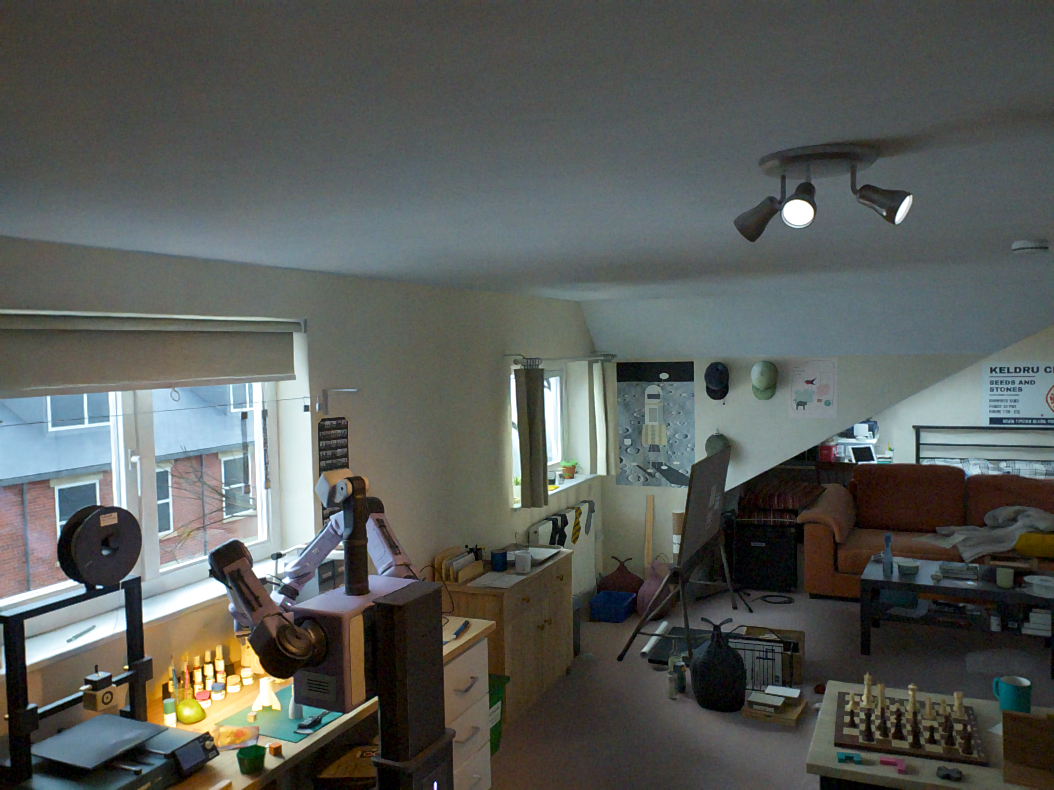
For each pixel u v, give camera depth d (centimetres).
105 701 217.2
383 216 211.4
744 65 102.7
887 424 891.5
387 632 210.5
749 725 421.4
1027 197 204.2
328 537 267.5
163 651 277.6
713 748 398.3
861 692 268.9
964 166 165.8
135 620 235.1
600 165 157.5
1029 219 242.4
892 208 145.0
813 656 512.0
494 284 442.1
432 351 429.9
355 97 112.1
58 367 249.1
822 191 189.9
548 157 149.9
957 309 529.3
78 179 159.7
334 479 225.9
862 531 640.6
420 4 82.5
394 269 349.0
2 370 233.9
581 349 618.2
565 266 352.4
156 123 122.5
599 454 619.1
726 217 225.8
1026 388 839.2
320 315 349.8
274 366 332.2
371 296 382.2
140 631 236.6
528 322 534.8
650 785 366.0
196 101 112.3
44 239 238.8
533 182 172.3
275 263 315.7
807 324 570.9
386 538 253.9
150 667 236.7
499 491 498.4
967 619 505.5
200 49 93.3
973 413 859.1
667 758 389.6
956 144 146.9
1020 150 152.7
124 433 285.2
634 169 161.8
